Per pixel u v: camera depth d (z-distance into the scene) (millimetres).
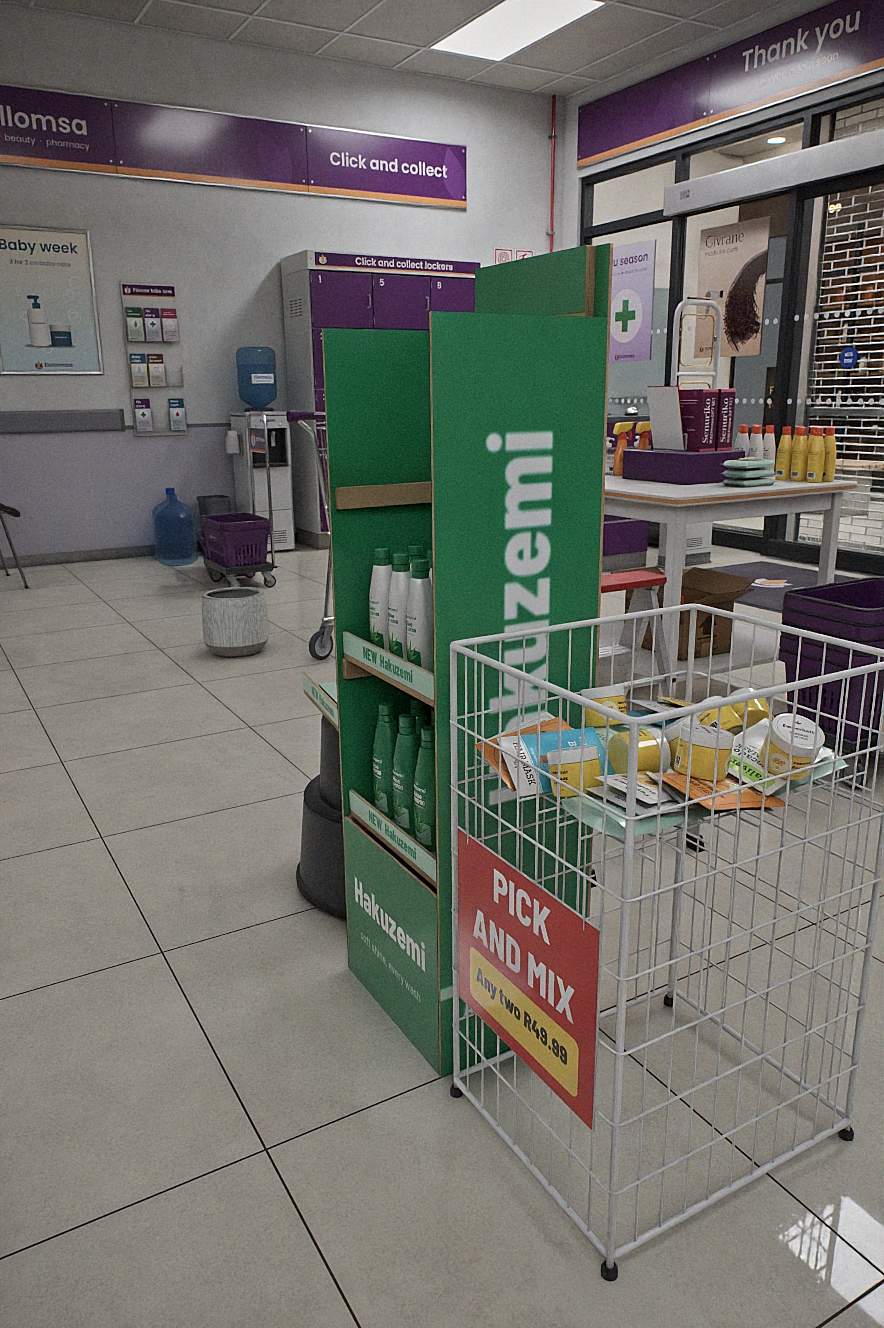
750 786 1113
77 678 3776
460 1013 1537
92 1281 1200
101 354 6210
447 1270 1209
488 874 1299
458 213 7253
